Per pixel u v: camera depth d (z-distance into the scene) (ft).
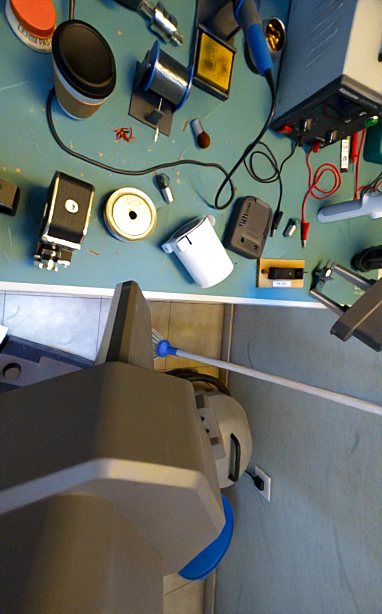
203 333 5.291
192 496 0.216
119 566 0.198
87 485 0.189
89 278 1.620
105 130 1.620
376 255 2.430
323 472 3.701
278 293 2.246
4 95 1.433
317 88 1.791
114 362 0.244
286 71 2.020
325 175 2.371
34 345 3.689
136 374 0.245
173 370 5.065
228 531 4.709
